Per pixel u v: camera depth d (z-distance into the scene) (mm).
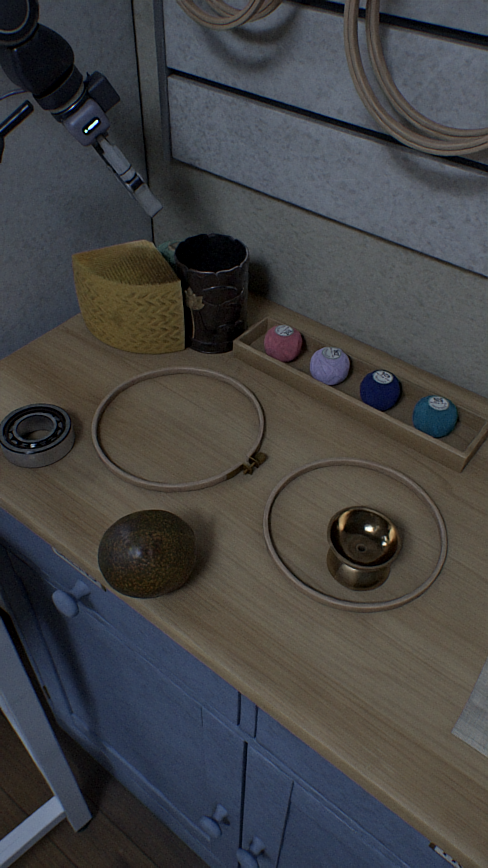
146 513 548
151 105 852
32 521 637
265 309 887
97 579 610
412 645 557
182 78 785
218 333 797
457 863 507
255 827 819
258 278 905
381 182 693
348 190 722
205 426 729
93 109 593
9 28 525
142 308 760
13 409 740
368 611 574
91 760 1259
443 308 753
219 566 604
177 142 835
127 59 808
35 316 870
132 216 931
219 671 548
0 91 696
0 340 841
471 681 537
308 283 855
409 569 608
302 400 763
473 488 678
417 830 478
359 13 623
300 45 665
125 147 866
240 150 782
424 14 580
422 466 697
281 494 665
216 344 808
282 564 597
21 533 740
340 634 562
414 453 710
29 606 916
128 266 765
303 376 756
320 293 852
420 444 702
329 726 509
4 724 1301
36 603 899
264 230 851
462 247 678
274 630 562
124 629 704
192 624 564
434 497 668
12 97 710
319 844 719
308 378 754
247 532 631
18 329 857
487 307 719
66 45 560
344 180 719
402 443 718
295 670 539
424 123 591
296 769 617
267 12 624
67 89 578
